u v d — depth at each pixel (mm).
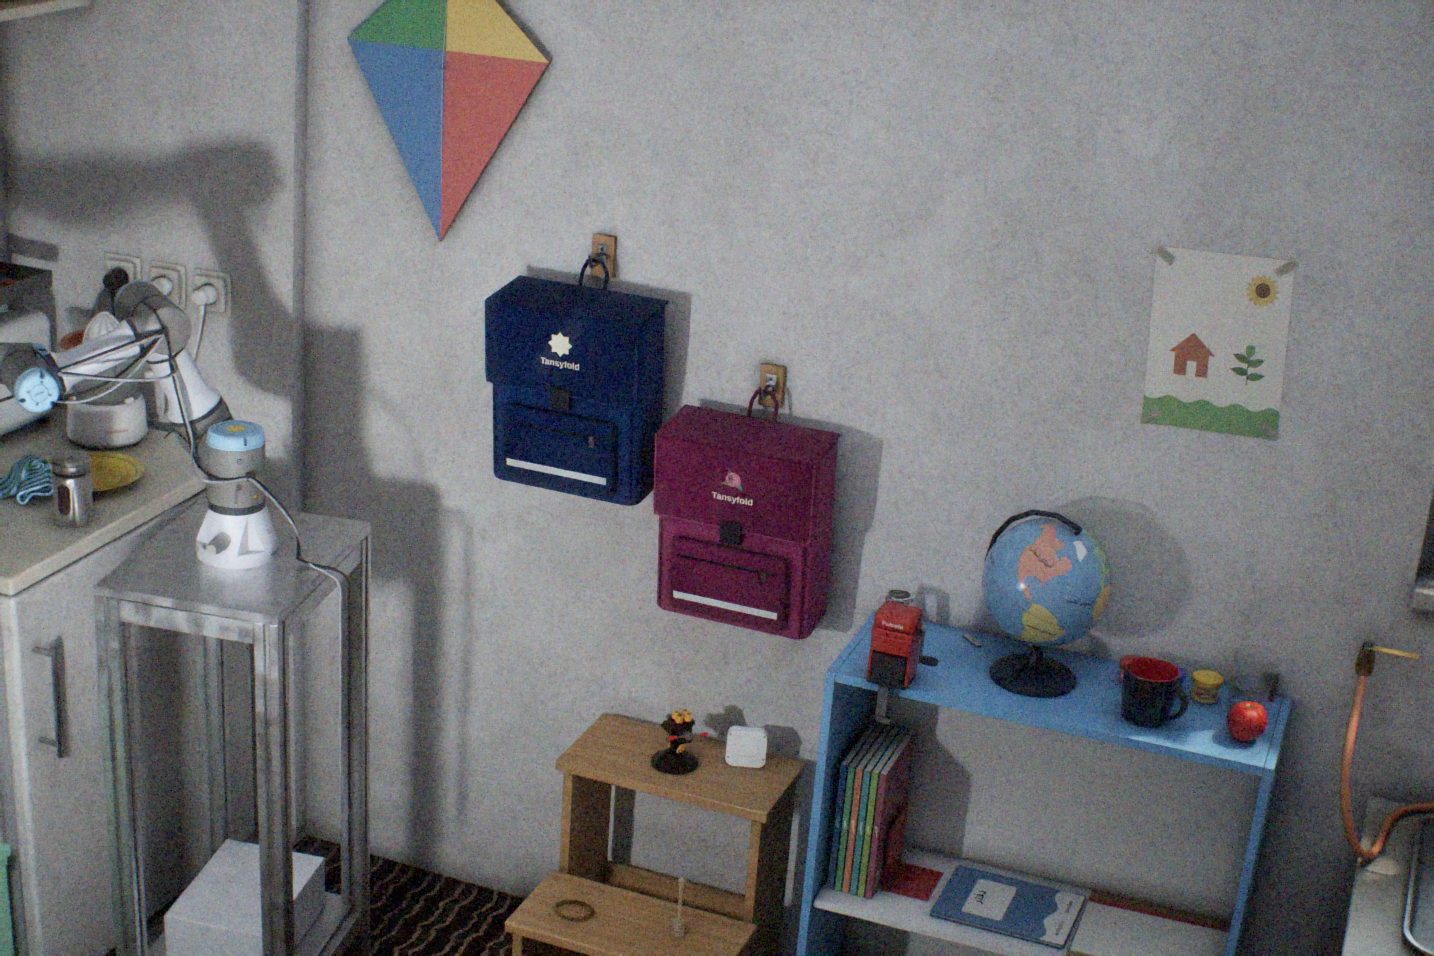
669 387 3404
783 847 3488
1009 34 3021
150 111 3570
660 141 3278
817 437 3252
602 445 3296
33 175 3708
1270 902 3285
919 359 3229
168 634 3483
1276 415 3045
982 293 3159
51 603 3143
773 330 3305
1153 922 3280
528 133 3358
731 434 3251
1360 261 2931
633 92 3269
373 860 3923
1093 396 3143
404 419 3613
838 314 3256
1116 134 3008
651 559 3515
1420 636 3062
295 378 3638
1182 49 2934
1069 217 3072
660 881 3626
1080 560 3038
